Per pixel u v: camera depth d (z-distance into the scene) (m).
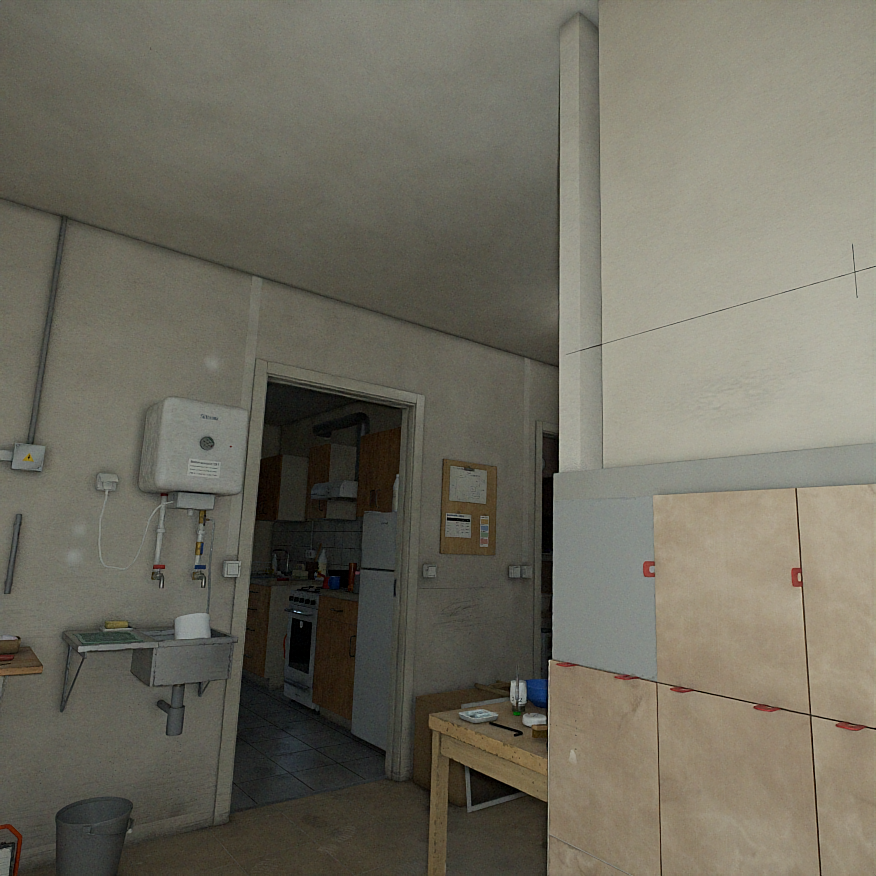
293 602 4.973
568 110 1.523
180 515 2.788
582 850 1.173
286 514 6.185
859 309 0.955
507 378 4.172
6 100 1.935
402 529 3.568
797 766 0.908
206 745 2.742
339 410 6.057
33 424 2.463
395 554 3.602
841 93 1.019
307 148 2.117
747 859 0.944
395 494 4.245
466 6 1.541
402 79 1.789
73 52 1.733
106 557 2.588
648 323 1.255
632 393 1.262
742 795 0.962
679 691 1.032
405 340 3.681
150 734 2.611
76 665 2.478
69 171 2.301
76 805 2.335
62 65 1.782
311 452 5.690
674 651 1.082
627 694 1.142
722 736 0.998
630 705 1.135
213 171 2.269
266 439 6.989
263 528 6.848
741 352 1.093
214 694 2.787
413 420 3.648
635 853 1.088
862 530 0.884
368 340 3.520
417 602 3.516
